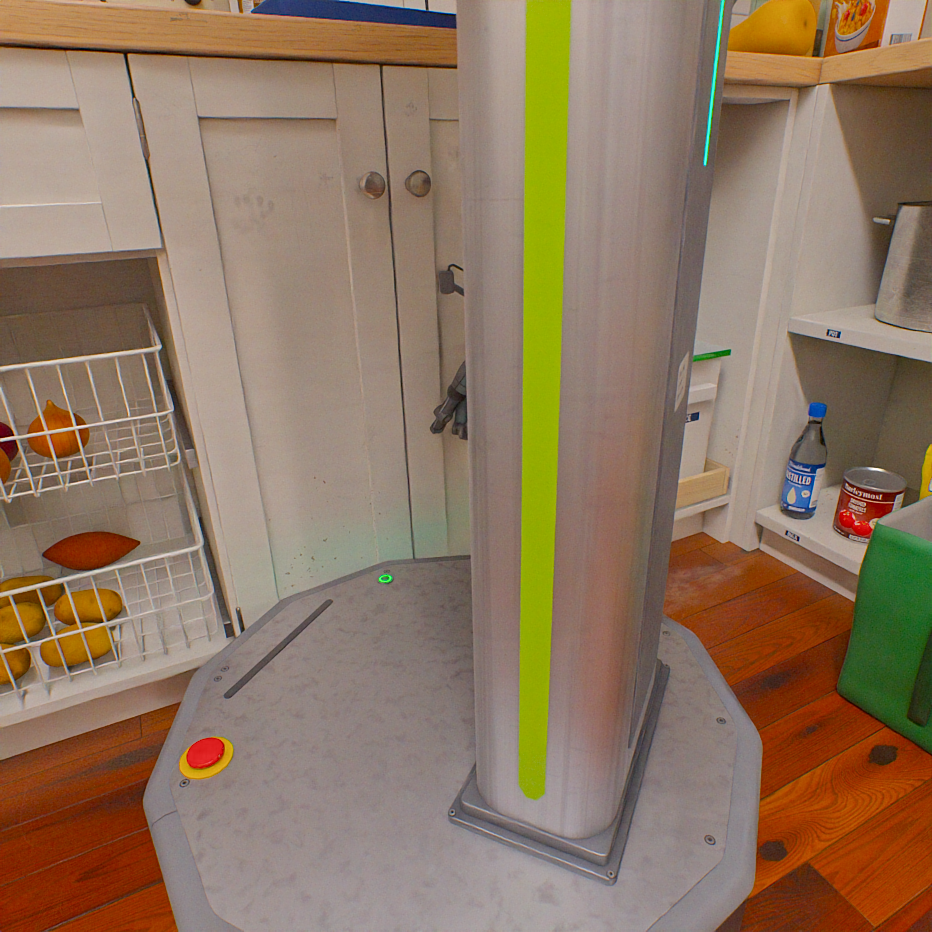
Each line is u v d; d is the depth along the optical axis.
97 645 0.890
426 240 0.851
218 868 0.502
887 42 1.042
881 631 0.901
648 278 0.330
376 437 0.920
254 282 0.782
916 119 1.144
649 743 0.594
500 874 0.493
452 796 0.557
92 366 1.094
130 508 1.205
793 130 1.093
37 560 1.163
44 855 0.789
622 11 0.280
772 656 1.080
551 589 0.412
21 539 1.139
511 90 0.310
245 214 0.751
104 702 0.962
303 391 0.857
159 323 1.117
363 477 0.943
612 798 0.494
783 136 1.090
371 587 0.848
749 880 0.489
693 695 0.657
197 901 0.480
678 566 1.336
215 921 0.467
